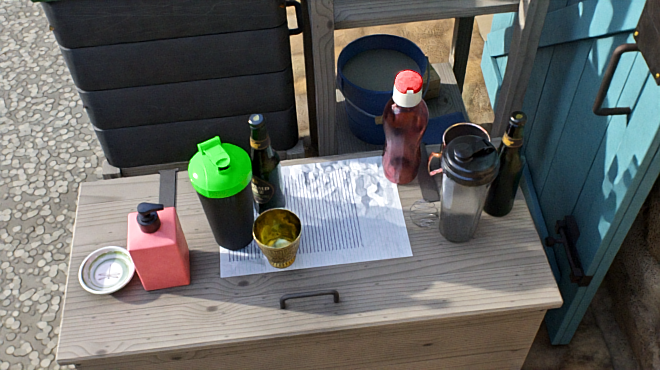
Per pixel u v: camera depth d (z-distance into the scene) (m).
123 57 1.274
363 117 1.662
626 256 1.546
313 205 1.295
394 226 1.258
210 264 1.223
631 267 1.523
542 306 1.151
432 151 1.368
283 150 1.521
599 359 1.617
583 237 1.381
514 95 1.462
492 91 2.042
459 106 1.807
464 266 1.199
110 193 1.333
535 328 1.263
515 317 1.220
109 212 1.304
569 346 1.645
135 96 1.350
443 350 1.293
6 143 2.123
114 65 1.286
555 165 1.576
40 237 1.899
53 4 1.173
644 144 1.098
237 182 1.089
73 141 2.117
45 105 2.223
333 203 1.296
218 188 1.082
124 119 1.394
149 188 1.337
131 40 1.247
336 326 1.137
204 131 1.445
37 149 2.102
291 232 1.212
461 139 1.112
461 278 1.185
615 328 1.634
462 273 1.191
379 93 1.564
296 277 1.199
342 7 1.339
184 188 1.334
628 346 1.589
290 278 1.198
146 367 1.216
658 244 1.379
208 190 1.084
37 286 1.799
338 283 1.188
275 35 1.274
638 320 1.491
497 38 1.960
